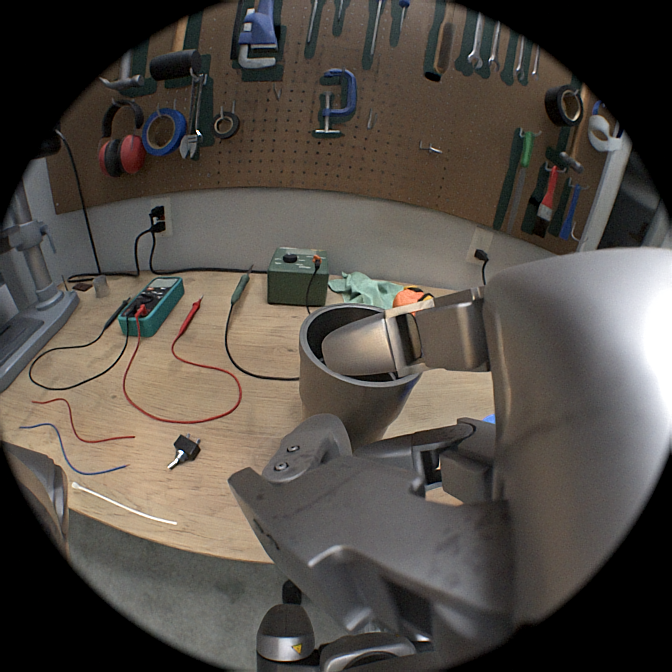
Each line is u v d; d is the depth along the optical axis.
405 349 0.099
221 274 0.608
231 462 0.253
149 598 0.448
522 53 0.244
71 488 0.155
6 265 0.456
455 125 0.425
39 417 0.197
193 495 0.209
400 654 0.150
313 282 0.497
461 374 0.425
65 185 0.374
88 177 0.387
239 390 0.336
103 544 0.536
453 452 0.089
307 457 0.054
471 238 0.638
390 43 0.300
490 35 0.252
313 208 0.579
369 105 0.404
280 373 0.377
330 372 0.138
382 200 0.574
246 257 0.640
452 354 0.074
